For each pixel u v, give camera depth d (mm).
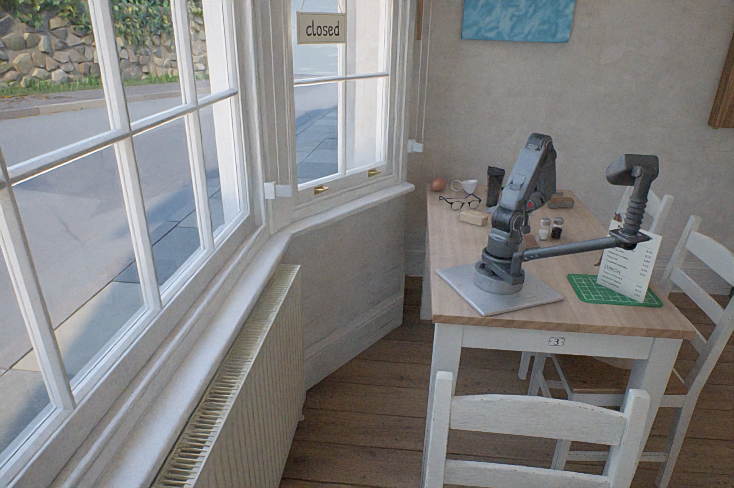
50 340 714
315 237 1921
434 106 2695
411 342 2467
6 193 619
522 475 907
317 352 2108
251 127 1511
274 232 1690
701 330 2609
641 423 835
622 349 1343
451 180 2858
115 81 845
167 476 875
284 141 1644
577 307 1372
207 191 1249
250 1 1352
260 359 1235
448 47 2563
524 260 1275
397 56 2005
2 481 641
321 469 1752
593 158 2728
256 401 1219
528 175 1345
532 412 864
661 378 1363
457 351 1388
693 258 2913
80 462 742
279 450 1502
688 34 2426
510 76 2593
